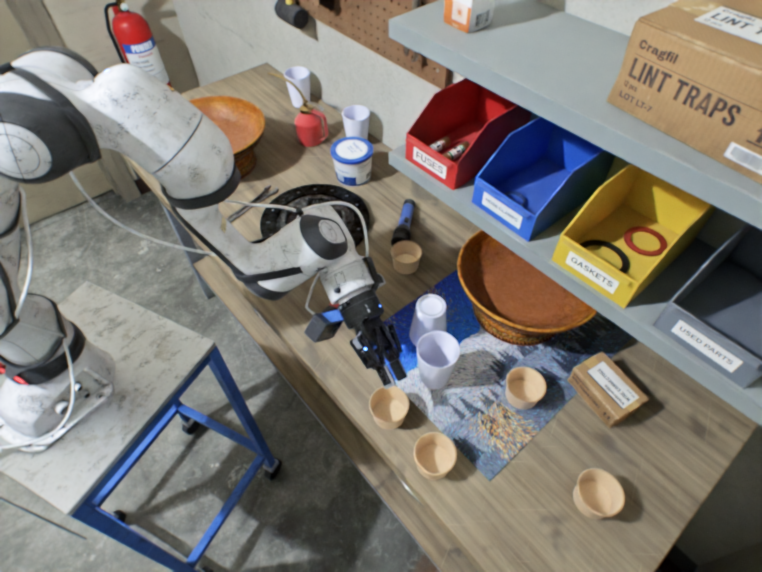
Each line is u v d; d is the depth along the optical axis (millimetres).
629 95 638
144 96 597
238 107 1421
